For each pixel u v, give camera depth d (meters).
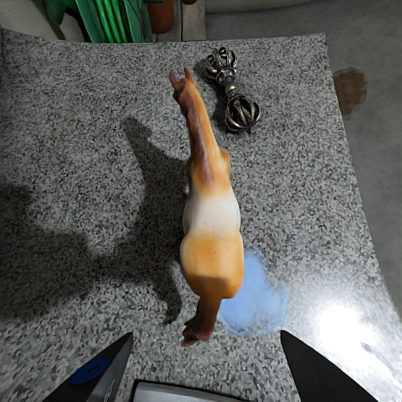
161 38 0.944
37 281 0.283
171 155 0.329
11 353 0.265
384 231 1.137
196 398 0.238
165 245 0.292
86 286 0.279
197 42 0.391
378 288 0.274
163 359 0.256
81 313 0.271
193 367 0.253
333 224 0.296
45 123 0.349
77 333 0.265
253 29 1.543
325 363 0.093
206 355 0.256
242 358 0.255
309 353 0.098
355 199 0.306
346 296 0.271
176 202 0.309
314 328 0.262
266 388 0.248
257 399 0.246
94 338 0.263
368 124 1.315
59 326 0.268
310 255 0.285
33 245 0.295
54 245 0.295
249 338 0.260
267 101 0.354
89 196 0.313
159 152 0.331
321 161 0.323
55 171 0.325
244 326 0.264
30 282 0.283
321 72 0.368
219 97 0.357
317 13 1.560
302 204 0.305
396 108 1.339
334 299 0.271
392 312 0.268
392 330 0.263
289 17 1.563
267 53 0.382
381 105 1.348
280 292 0.274
